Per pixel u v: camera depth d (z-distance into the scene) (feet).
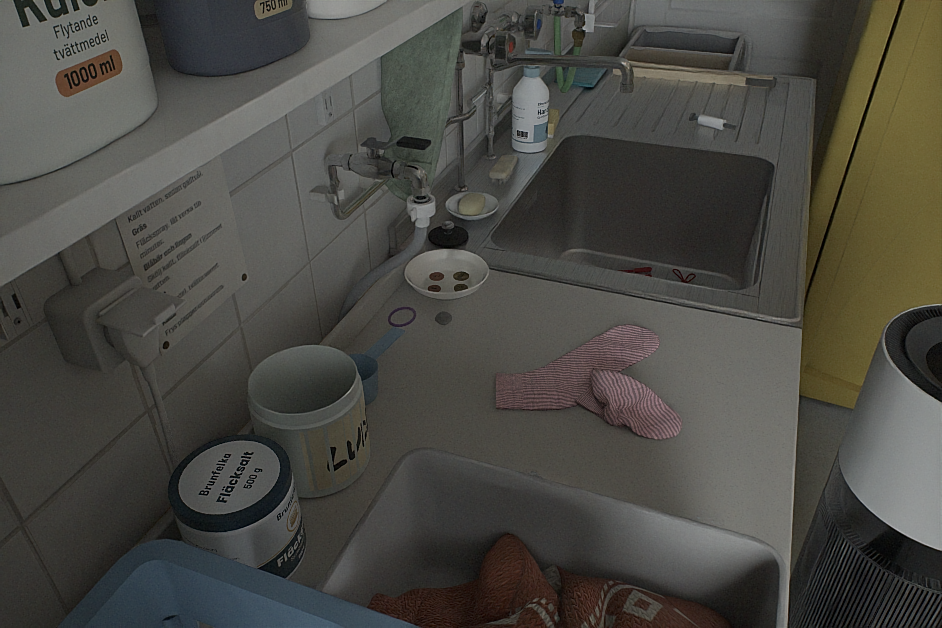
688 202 5.139
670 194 5.157
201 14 1.376
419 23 1.907
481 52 3.931
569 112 5.565
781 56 8.747
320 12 1.783
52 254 1.015
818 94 8.819
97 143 1.148
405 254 3.090
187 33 1.396
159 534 2.297
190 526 2.054
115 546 2.447
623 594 1.901
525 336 3.277
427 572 2.279
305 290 3.235
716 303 3.463
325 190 3.103
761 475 2.600
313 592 1.345
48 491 2.144
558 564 2.088
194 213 2.465
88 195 1.051
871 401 2.920
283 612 1.340
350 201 3.449
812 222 6.266
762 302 3.464
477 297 3.533
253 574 1.378
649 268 5.360
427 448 2.044
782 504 2.495
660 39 8.715
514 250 4.474
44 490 2.130
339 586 1.773
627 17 8.823
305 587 1.356
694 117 5.301
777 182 4.499
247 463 2.197
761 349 3.177
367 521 1.858
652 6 8.960
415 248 3.061
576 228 5.533
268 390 2.627
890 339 2.921
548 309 3.444
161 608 1.461
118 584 1.366
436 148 3.634
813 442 6.830
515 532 2.085
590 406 2.880
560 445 2.731
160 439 2.548
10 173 1.047
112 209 1.095
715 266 5.299
